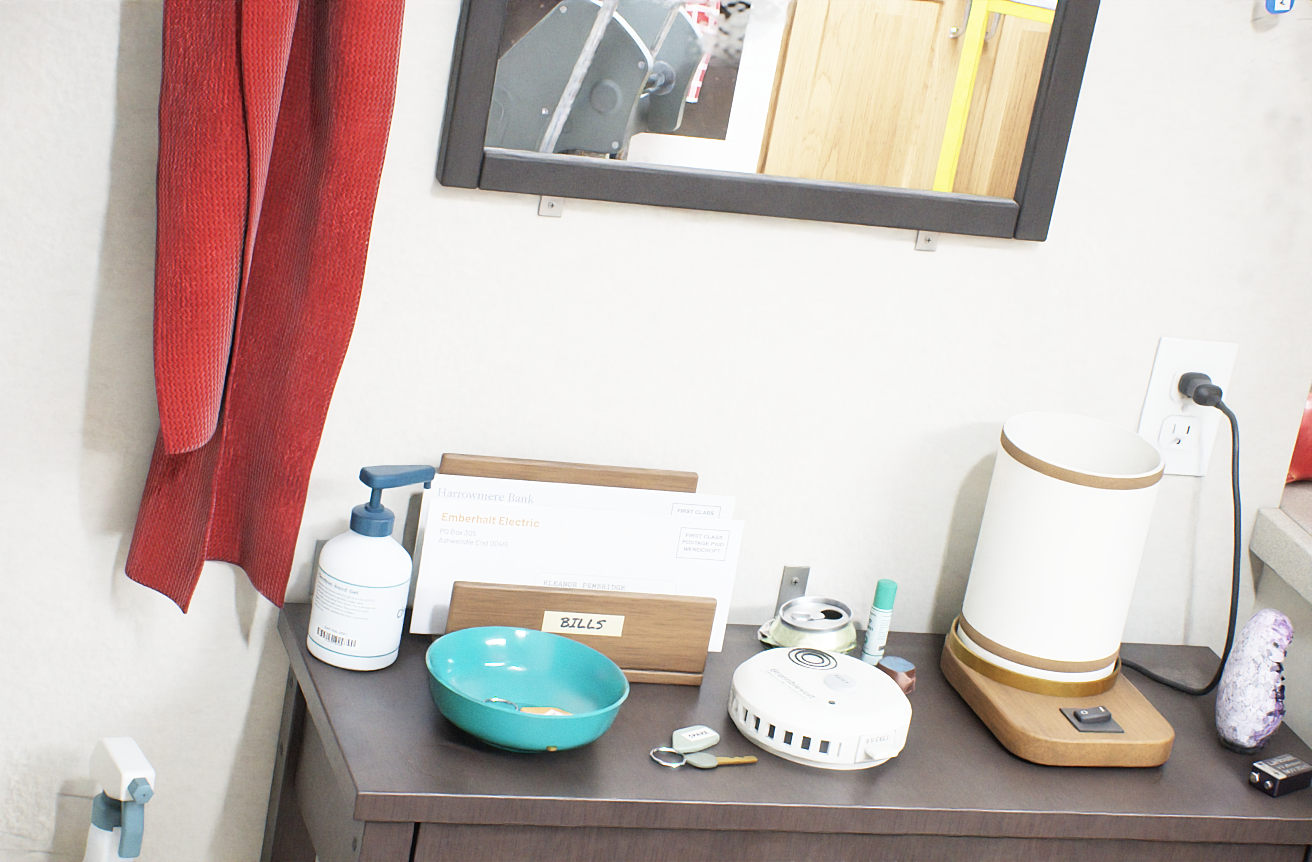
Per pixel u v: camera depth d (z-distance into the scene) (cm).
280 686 237.8
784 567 246.0
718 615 235.6
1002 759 230.1
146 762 224.9
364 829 209.6
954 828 221.4
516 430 235.4
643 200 228.9
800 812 217.3
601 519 230.6
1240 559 243.4
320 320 220.0
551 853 214.4
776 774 220.8
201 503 221.3
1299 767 234.0
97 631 231.9
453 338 231.2
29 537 227.6
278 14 205.4
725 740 224.6
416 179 225.7
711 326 236.7
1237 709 236.6
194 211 209.4
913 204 235.2
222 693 236.7
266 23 205.2
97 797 227.8
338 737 213.9
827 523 245.9
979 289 241.9
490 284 230.4
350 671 224.1
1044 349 245.5
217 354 213.0
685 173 229.2
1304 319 251.2
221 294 211.4
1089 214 242.2
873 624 241.1
